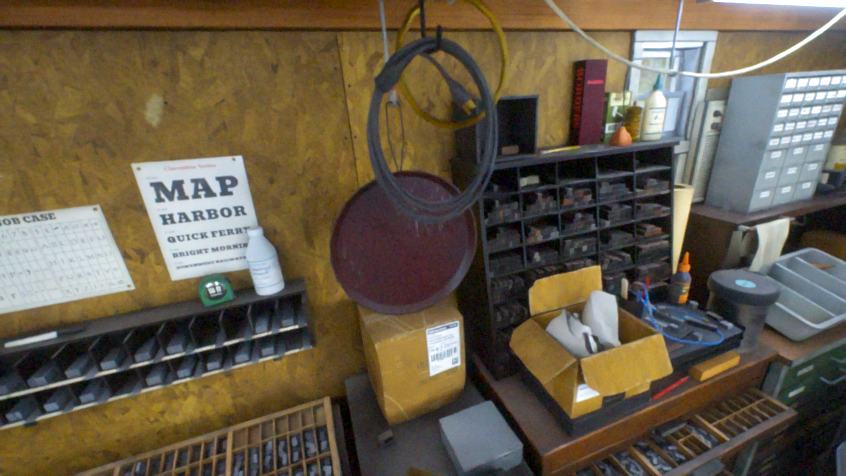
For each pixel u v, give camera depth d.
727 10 1.234
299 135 0.922
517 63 1.067
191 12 0.740
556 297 1.001
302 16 0.810
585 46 1.128
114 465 0.928
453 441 0.890
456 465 0.871
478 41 1.005
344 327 1.156
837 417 1.521
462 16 0.932
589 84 1.118
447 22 0.924
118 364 0.831
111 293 0.890
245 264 0.980
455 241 0.799
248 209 0.937
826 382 1.276
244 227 0.948
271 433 1.036
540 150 1.136
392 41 0.927
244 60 0.829
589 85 1.119
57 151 0.766
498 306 1.064
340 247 0.708
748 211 1.318
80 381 0.832
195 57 0.796
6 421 0.778
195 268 0.939
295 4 0.798
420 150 1.050
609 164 1.222
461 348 1.027
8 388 0.765
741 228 1.234
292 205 0.974
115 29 0.732
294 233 1.000
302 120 0.913
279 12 0.792
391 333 0.934
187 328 0.923
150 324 0.862
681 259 1.459
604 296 0.956
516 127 1.068
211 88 0.825
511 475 0.867
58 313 0.864
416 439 0.977
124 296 0.902
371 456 0.938
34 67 0.712
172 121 0.819
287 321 0.935
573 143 1.202
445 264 0.810
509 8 0.968
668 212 1.214
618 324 1.010
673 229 1.232
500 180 1.088
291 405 1.182
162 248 0.896
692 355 0.995
